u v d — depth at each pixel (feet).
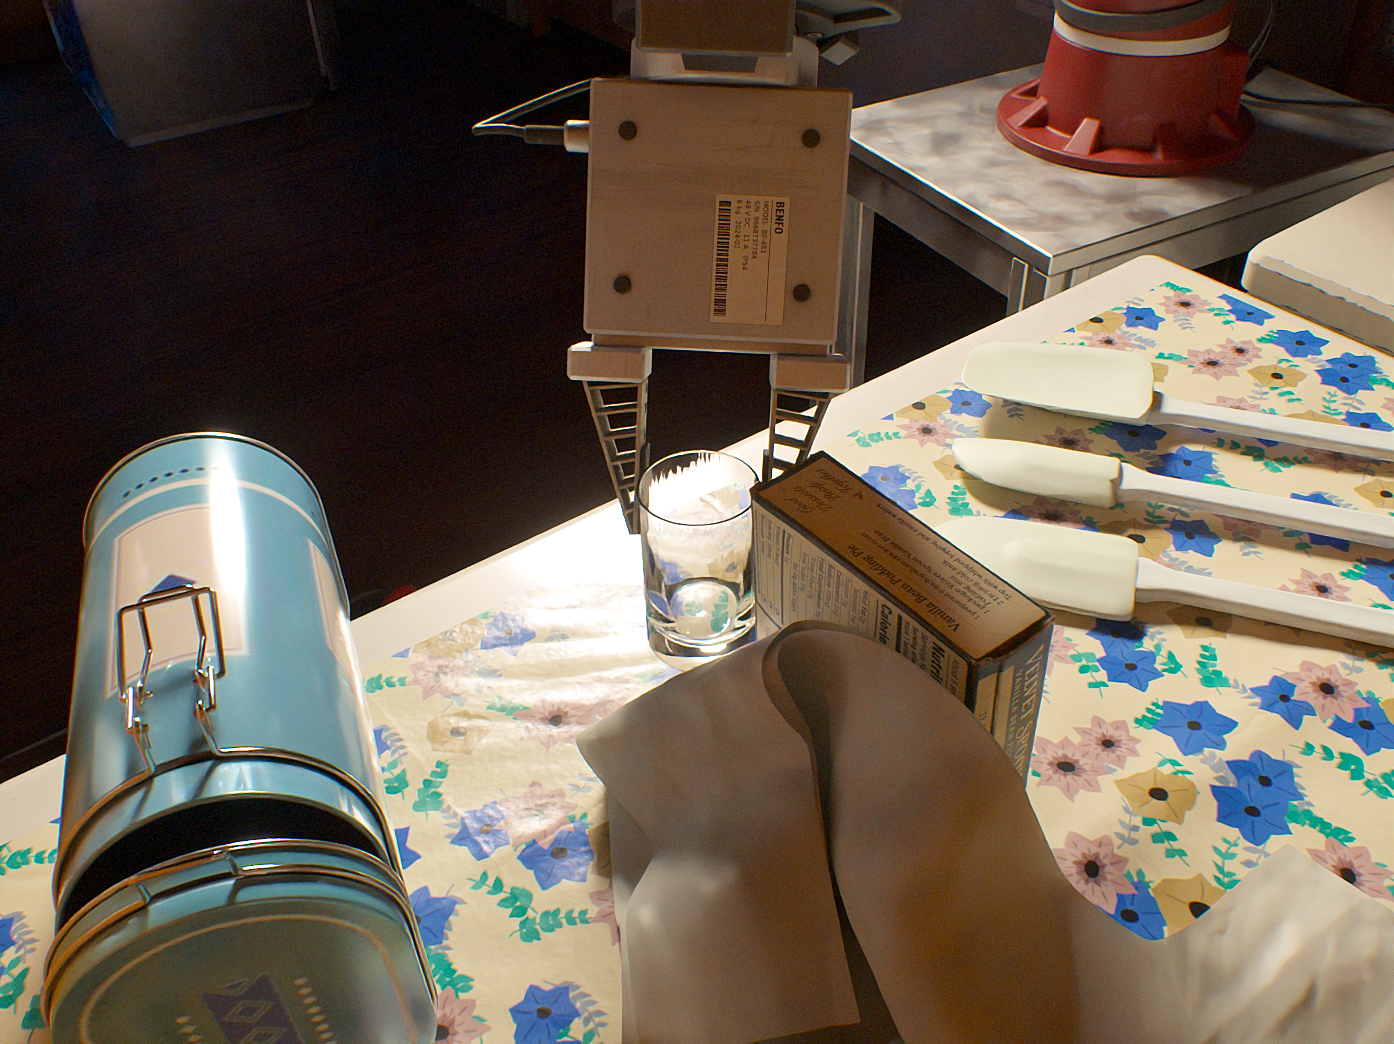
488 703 1.558
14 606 6.260
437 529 6.625
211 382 7.832
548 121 10.996
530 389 7.650
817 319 1.433
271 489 1.333
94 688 1.065
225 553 1.187
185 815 1.366
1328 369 2.079
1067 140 3.357
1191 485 1.798
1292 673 1.544
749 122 1.396
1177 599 1.638
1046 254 2.938
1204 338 2.175
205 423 7.479
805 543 1.351
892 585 1.269
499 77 11.893
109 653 1.088
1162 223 3.043
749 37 1.089
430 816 1.426
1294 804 1.403
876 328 8.076
